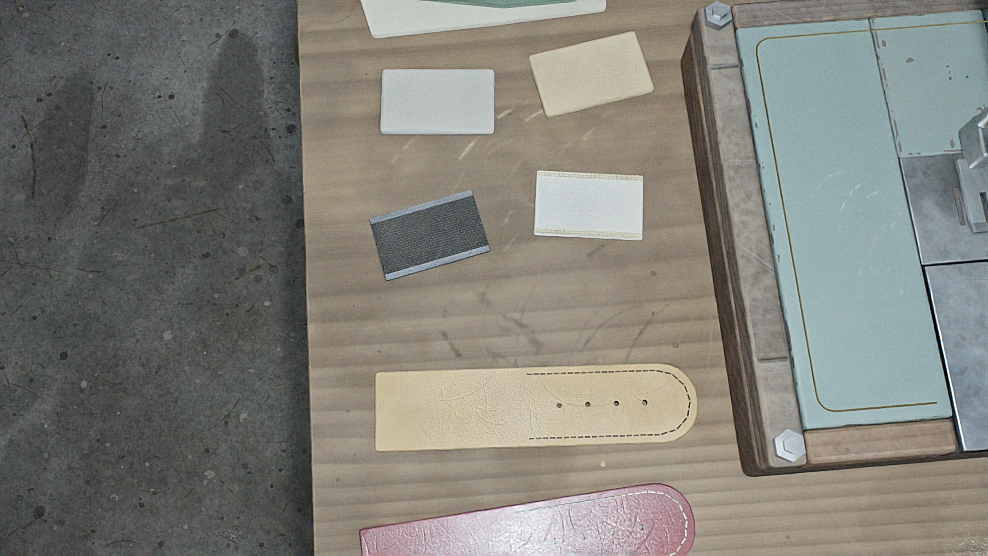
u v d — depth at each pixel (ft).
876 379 1.517
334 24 1.922
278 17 4.674
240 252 4.349
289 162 4.467
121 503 4.052
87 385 4.189
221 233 4.375
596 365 1.722
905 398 1.508
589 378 1.715
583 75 1.866
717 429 1.699
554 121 1.862
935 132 1.631
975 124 1.535
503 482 1.676
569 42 1.908
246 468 4.088
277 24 4.664
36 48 4.637
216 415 4.150
